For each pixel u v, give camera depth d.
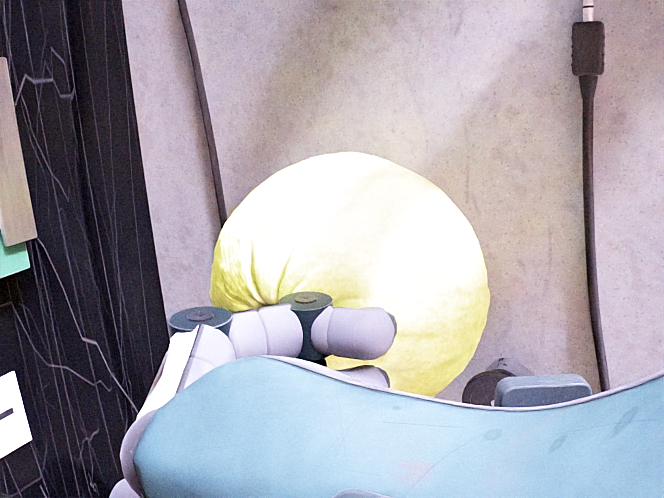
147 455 0.102
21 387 0.270
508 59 0.227
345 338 0.162
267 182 0.217
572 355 0.247
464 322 0.204
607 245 0.229
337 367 0.197
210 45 0.287
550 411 0.083
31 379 0.274
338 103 0.265
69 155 0.284
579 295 0.239
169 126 0.312
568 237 0.235
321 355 0.170
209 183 0.309
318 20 0.258
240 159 0.297
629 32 0.205
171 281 0.341
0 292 0.258
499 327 0.258
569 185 0.229
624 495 0.065
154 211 0.332
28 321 0.271
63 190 0.283
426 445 0.082
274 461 0.087
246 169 0.297
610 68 0.211
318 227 0.193
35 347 0.275
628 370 0.237
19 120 0.260
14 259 0.247
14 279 0.264
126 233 0.319
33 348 0.274
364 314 0.163
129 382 0.328
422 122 0.250
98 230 0.303
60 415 0.289
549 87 0.223
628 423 0.071
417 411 0.088
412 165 0.257
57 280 0.284
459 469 0.078
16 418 0.267
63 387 0.290
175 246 0.332
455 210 0.215
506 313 0.255
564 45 0.216
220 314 0.161
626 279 0.229
